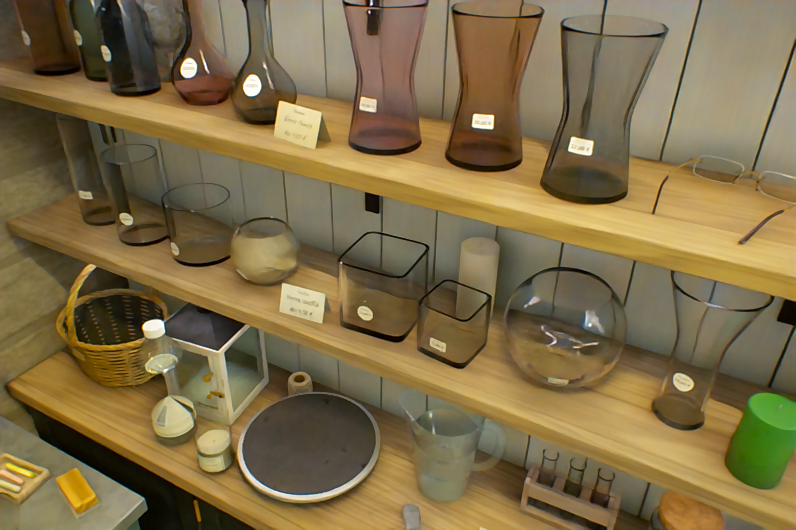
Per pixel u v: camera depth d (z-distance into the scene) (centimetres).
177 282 112.8
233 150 89.9
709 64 77.4
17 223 130.5
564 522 113.0
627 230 68.1
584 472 117.0
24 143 134.5
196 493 121.1
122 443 128.3
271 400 139.1
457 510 115.9
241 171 125.0
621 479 113.3
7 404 147.5
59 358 150.2
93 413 135.2
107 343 152.8
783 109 75.8
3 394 145.9
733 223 69.8
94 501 117.7
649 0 77.4
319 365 140.8
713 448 82.0
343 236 119.5
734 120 78.8
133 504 119.7
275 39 106.8
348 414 127.8
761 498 75.6
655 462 79.8
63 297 152.5
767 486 76.4
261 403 138.3
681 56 78.4
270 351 147.2
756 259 63.3
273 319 103.9
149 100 103.7
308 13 101.4
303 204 120.9
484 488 120.1
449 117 97.5
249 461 117.4
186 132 93.0
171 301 157.9
